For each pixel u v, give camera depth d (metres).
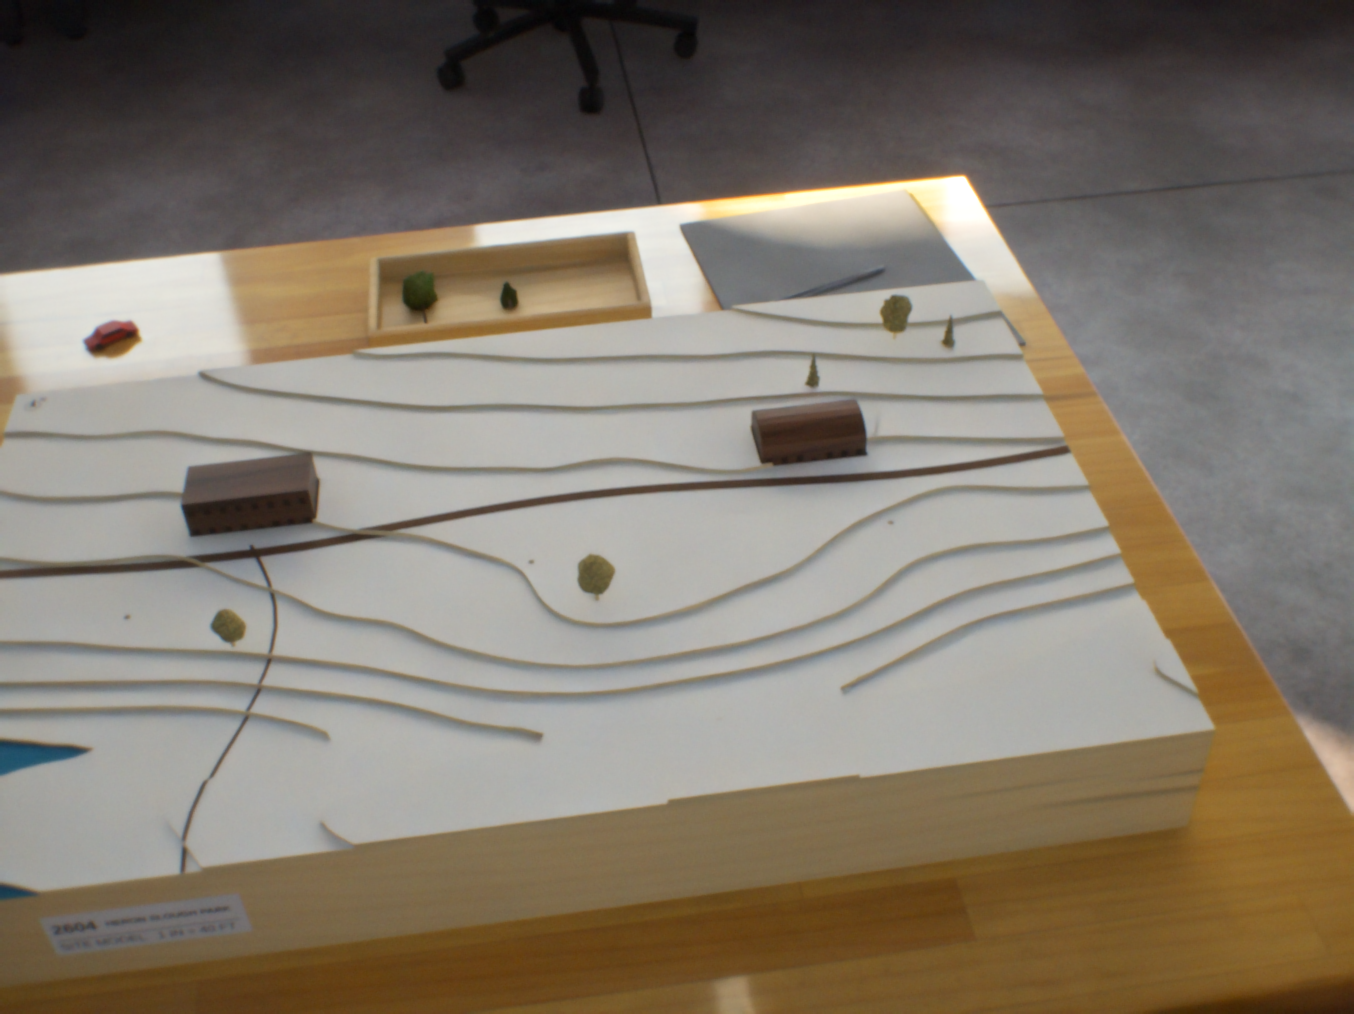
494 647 0.875
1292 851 0.850
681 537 0.939
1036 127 3.229
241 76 3.605
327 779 0.814
